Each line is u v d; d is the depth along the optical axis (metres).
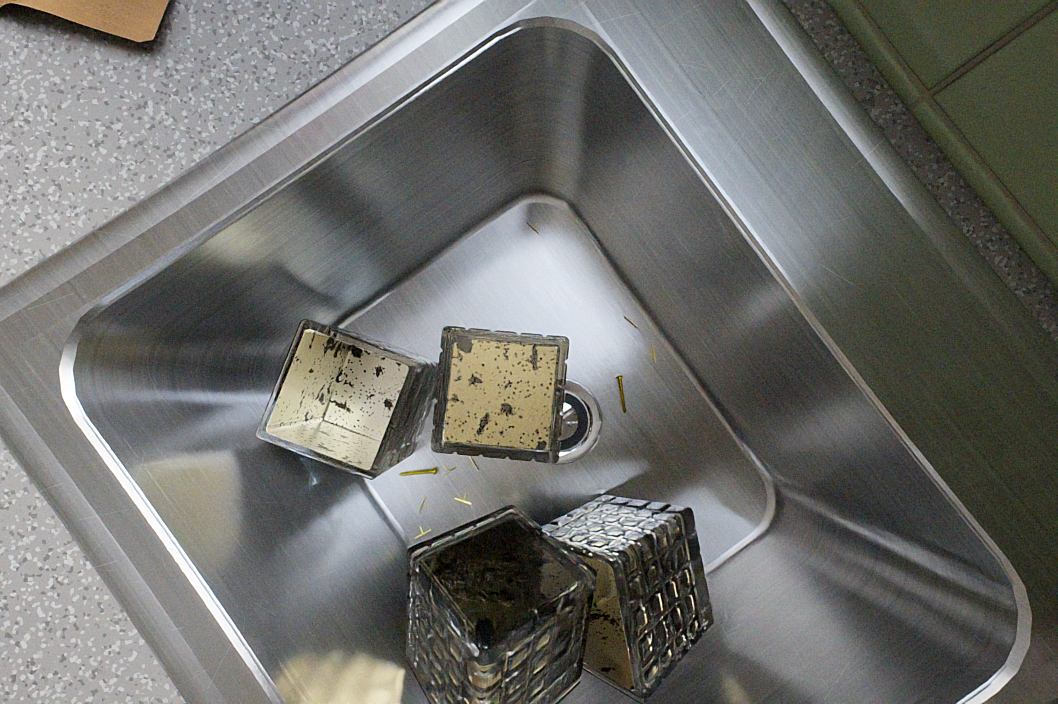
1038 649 0.230
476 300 0.429
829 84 0.239
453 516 0.421
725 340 0.330
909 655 0.261
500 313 0.428
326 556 0.319
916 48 0.226
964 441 0.233
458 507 0.421
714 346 0.352
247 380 0.359
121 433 0.246
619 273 0.426
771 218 0.237
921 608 0.275
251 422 0.340
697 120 0.239
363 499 0.406
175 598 0.229
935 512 0.250
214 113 0.241
